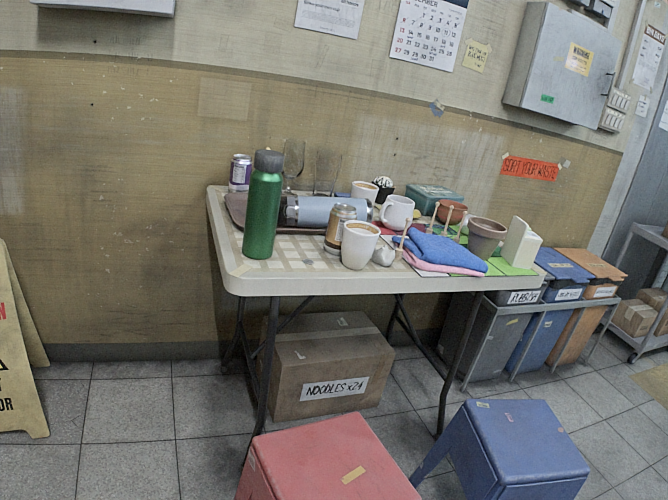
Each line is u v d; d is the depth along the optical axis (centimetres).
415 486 120.4
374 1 123.2
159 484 110.6
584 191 193.1
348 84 133.4
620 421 166.4
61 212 121.8
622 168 196.0
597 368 204.7
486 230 109.1
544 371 195.9
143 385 144.6
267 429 138.4
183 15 108.7
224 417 139.5
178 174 129.2
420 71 138.8
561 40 137.1
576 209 196.8
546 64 139.8
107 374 145.1
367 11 124.1
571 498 90.5
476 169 165.2
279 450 82.1
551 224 195.1
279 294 87.9
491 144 162.1
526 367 190.1
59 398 129.1
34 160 112.2
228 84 121.7
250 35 117.1
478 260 105.2
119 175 123.2
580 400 177.9
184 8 107.9
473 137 157.9
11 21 93.3
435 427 152.0
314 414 146.7
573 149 178.1
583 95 151.7
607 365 208.7
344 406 150.5
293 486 74.8
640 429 162.1
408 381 174.5
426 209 141.9
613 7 143.4
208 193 125.1
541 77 141.7
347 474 79.4
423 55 135.9
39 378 134.4
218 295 153.7
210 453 124.8
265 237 89.6
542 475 84.7
